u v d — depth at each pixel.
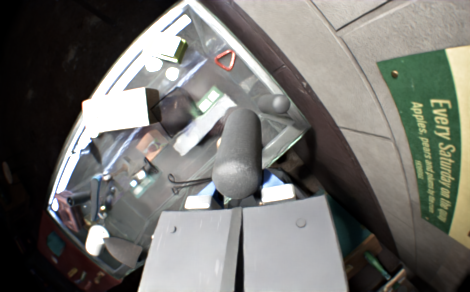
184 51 0.386
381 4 0.098
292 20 0.230
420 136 0.157
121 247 0.421
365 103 0.234
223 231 0.097
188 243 0.094
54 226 0.406
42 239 0.396
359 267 0.830
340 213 1.140
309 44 0.247
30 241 1.056
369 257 0.730
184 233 0.101
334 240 0.073
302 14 0.201
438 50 0.076
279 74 0.461
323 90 0.326
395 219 0.406
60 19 0.909
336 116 0.359
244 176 0.117
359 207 0.795
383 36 0.124
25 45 0.798
